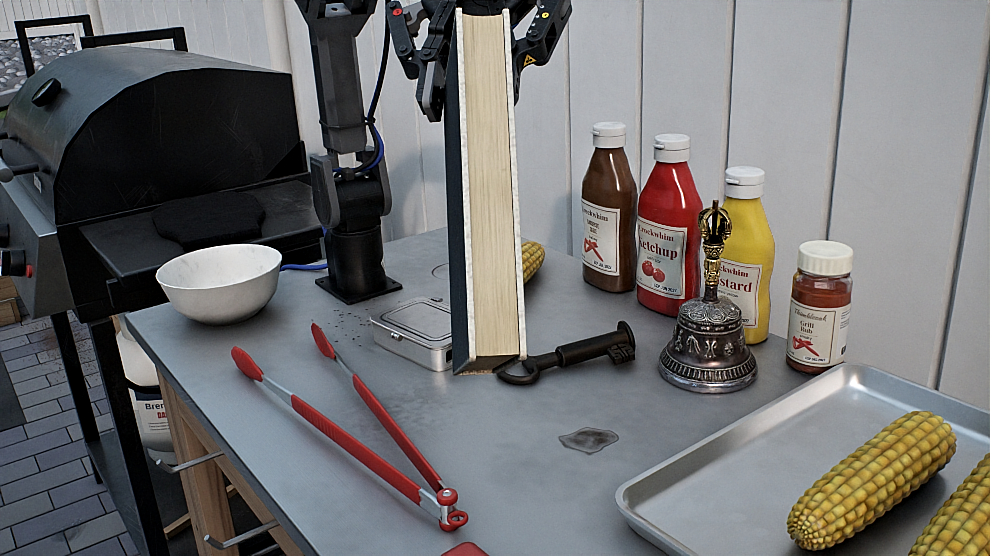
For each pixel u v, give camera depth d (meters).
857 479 0.586
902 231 0.909
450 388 0.830
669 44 1.109
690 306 0.812
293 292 1.085
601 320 0.961
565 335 0.929
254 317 1.015
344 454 0.729
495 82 0.459
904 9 0.844
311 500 0.670
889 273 0.935
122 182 1.394
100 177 1.371
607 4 1.182
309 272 1.150
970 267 0.858
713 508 0.634
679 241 0.919
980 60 0.798
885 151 0.902
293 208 1.401
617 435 0.737
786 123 0.994
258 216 1.319
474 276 0.436
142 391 1.613
